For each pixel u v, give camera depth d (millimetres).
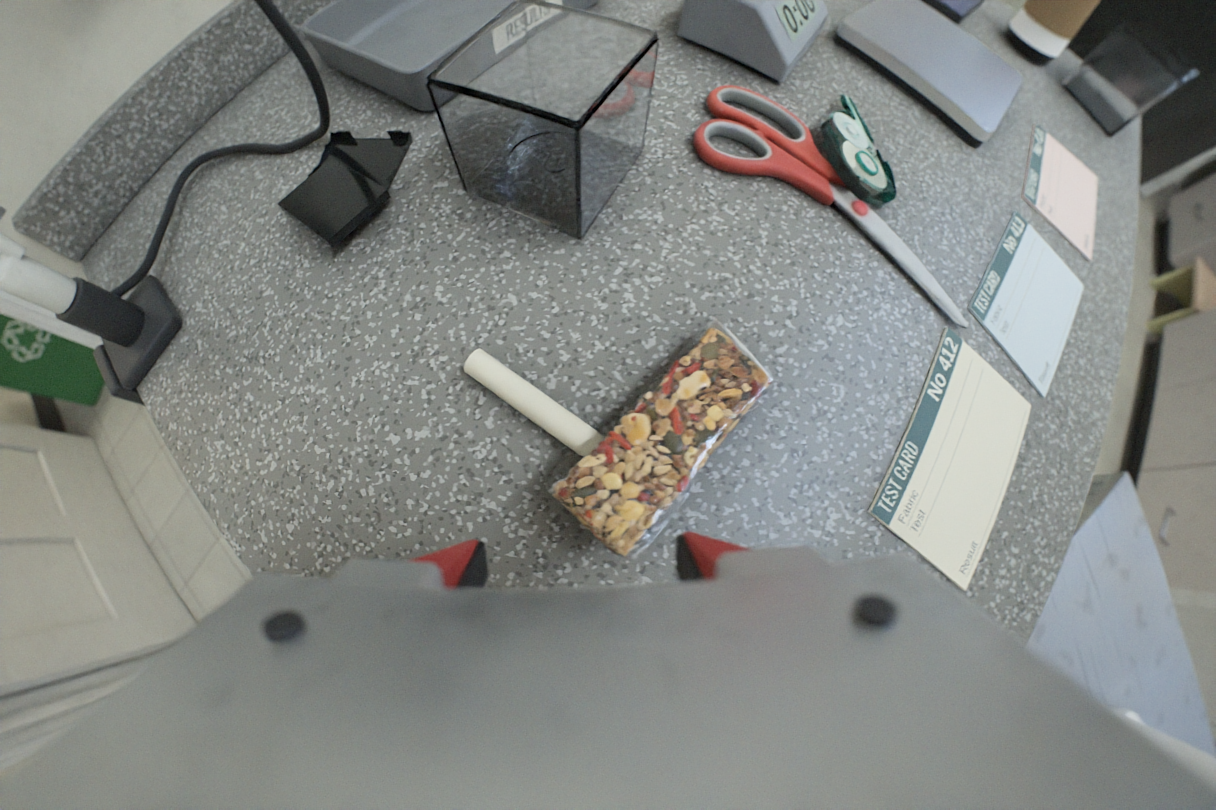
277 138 252
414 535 190
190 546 1021
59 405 1147
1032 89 258
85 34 163
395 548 189
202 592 990
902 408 195
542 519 190
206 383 211
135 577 888
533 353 207
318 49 244
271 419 204
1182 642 203
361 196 214
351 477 196
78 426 1123
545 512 191
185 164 255
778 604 53
